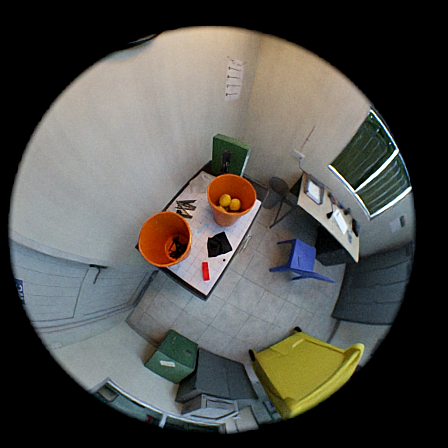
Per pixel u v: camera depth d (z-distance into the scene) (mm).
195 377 547
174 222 646
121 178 417
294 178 1376
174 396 332
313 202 1013
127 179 451
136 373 434
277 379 414
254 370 889
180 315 1294
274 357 779
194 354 905
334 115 360
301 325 1204
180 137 568
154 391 307
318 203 1010
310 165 1052
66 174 169
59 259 251
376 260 677
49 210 145
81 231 326
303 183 1090
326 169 922
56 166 115
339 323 1010
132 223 642
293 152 1054
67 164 155
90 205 330
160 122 391
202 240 803
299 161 1033
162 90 252
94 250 434
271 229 1700
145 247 544
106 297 721
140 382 343
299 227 1728
